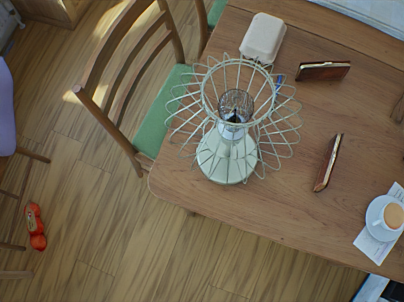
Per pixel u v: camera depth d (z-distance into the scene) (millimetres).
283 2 1109
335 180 955
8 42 1946
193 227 1664
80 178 1725
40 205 1688
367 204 936
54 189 1710
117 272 1608
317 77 1006
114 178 1725
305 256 1625
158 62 1887
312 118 1002
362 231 917
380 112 1008
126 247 1641
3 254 1619
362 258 898
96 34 1942
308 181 955
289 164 967
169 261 1623
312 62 952
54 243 1640
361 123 998
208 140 964
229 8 1100
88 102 927
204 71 1040
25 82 1869
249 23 1085
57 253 1627
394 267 888
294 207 937
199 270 1612
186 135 989
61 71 1882
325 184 871
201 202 942
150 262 1621
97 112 981
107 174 1730
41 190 1708
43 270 1603
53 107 1826
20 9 1898
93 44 1924
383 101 1017
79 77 1870
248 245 1641
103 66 966
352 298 1373
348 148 979
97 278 1599
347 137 987
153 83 1855
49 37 1945
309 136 988
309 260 1619
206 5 1987
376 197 941
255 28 999
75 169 1737
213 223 1669
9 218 1668
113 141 1774
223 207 938
